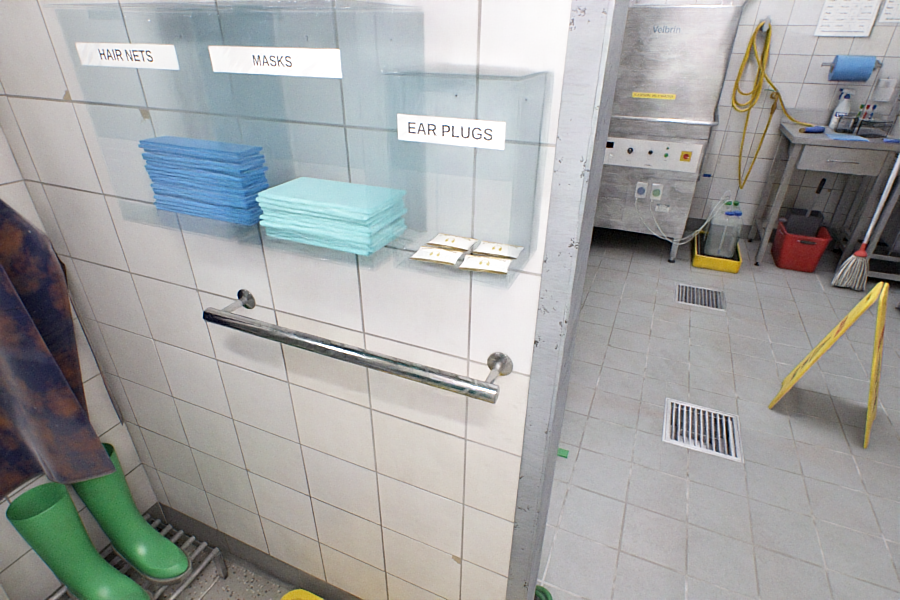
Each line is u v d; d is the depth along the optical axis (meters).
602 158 0.677
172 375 1.200
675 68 3.016
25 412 1.095
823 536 1.635
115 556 1.490
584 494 1.775
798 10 3.263
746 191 3.850
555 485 1.809
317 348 0.804
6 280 0.953
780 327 2.802
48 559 1.179
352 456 1.050
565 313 0.687
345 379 0.946
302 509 1.238
